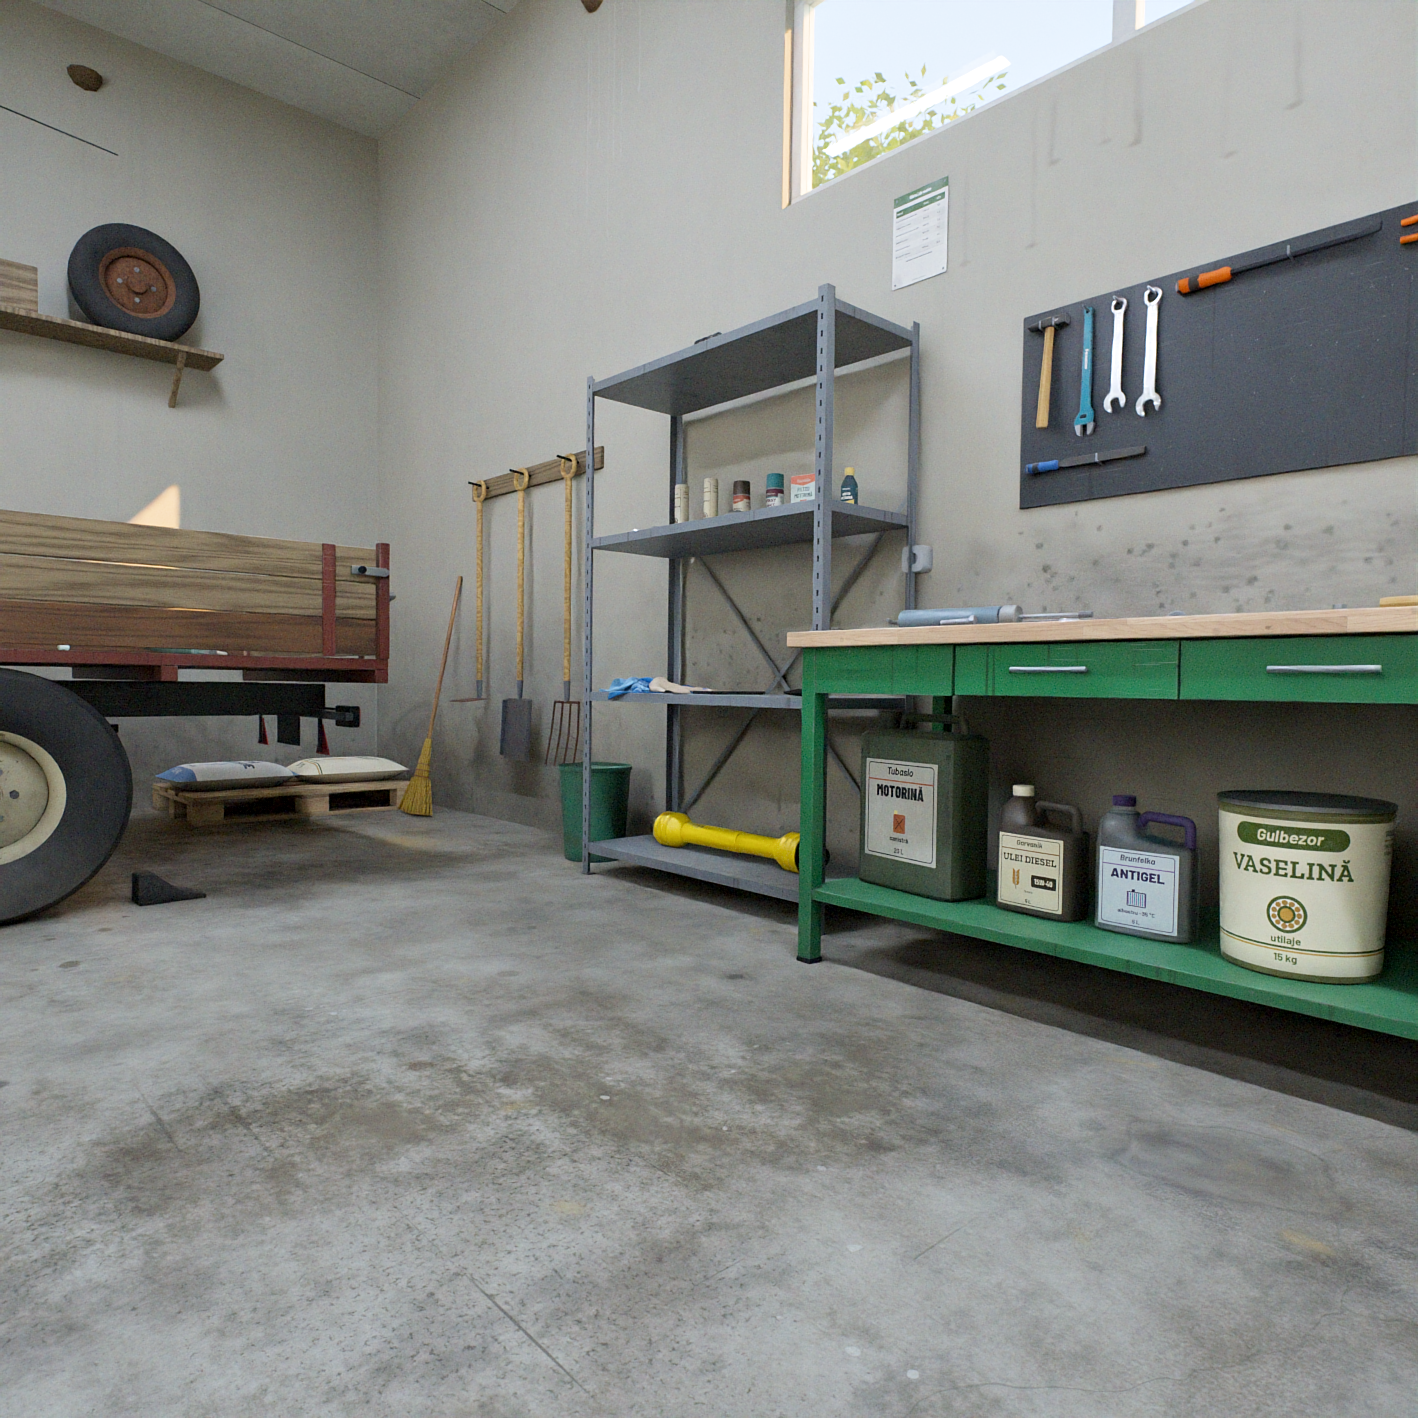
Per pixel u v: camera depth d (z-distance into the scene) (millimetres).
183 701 3408
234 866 3760
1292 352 2306
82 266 4921
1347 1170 1487
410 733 5912
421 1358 1048
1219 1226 1326
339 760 5504
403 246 5907
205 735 5594
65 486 5097
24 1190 1379
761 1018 2129
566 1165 1471
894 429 3190
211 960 2509
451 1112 1646
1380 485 2190
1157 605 2562
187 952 2579
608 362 4361
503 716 4895
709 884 3542
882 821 2569
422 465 5750
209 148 5508
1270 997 1731
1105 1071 1860
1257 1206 1380
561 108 4617
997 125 2896
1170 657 1848
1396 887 2176
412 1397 991
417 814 5184
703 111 3869
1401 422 2147
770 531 3215
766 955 2624
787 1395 1001
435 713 5310
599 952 2629
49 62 4991
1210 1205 1381
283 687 3636
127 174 5241
